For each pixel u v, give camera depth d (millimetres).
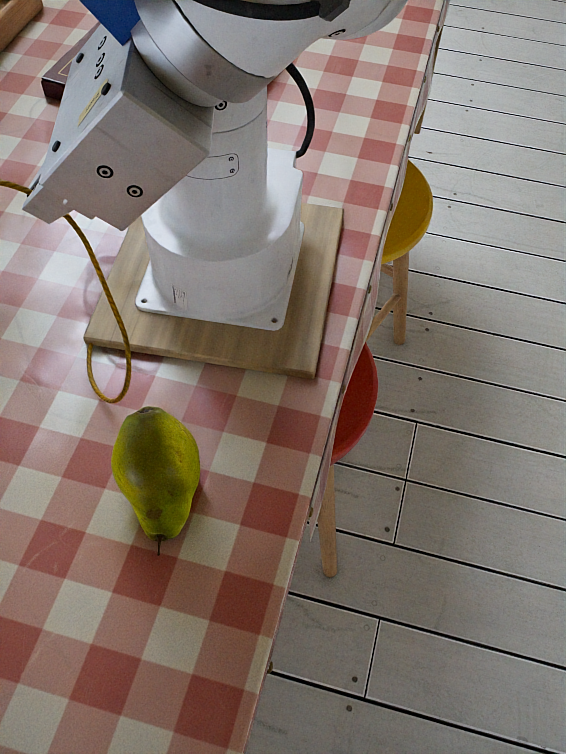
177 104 328
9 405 550
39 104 763
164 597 470
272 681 1139
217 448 533
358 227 667
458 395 1453
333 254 633
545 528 1295
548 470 1361
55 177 347
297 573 1239
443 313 1574
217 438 538
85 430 539
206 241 533
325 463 571
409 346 1521
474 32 2212
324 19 280
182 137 324
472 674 1151
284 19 276
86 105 338
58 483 514
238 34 292
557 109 1999
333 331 597
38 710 430
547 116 1980
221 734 425
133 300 599
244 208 519
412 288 1613
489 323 1561
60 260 636
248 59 304
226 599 470
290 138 738
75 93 364
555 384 1473
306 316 593
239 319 583
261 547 491
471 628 1192
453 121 1958
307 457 530
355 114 763
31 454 527
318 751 1084
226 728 427
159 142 327
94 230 658
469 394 1455
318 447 535
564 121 1969
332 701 1124
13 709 430
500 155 1881
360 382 928
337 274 633
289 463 527
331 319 605
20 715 428
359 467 1357
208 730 426
